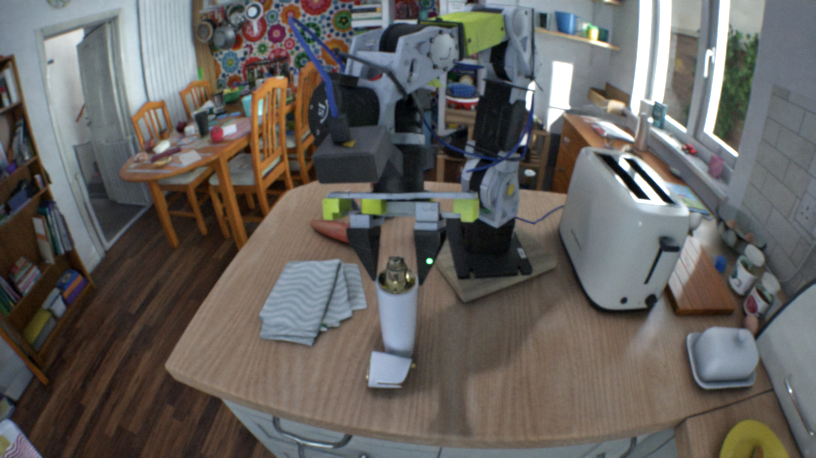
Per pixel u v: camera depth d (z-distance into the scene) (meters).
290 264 0.571
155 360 1.345
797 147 0.385
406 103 0.328
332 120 0.215
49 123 1.244
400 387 0.396
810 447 0.146
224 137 1.709
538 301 0.526
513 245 0.598
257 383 0.406
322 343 0.468
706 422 0.283
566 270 0.583
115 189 2.660
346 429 0.377
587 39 1.506
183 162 1.457
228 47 2.593
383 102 0.301
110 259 1.986
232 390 0.392
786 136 0.423
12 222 1.020
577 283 0.554
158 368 1.310
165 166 1.450
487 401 0.390
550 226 0.696
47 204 1.225
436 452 0.492
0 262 0.918
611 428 0.329
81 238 1.751
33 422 0.756
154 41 2.072
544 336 0.468
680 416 0.310
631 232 0.407
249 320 0.497
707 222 0.713
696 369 0.358
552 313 0.503
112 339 1.394
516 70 0.413
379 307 0.386
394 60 0.278
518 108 0.448
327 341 0.471
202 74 2.774
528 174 0.718
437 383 0.416
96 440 0.863
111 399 1.083
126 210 2.601
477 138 0.501
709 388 0.328
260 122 1.876
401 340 0.405
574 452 0.482
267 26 2.649
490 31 0.339
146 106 1.848
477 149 0.503
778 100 0.427
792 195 0.424
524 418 0.364
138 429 1.003
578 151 1.423
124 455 0.866
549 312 0.505
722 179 0.867
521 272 0.548
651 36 1.238
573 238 0.577
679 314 0.461
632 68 1.426
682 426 0.303
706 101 0.934
